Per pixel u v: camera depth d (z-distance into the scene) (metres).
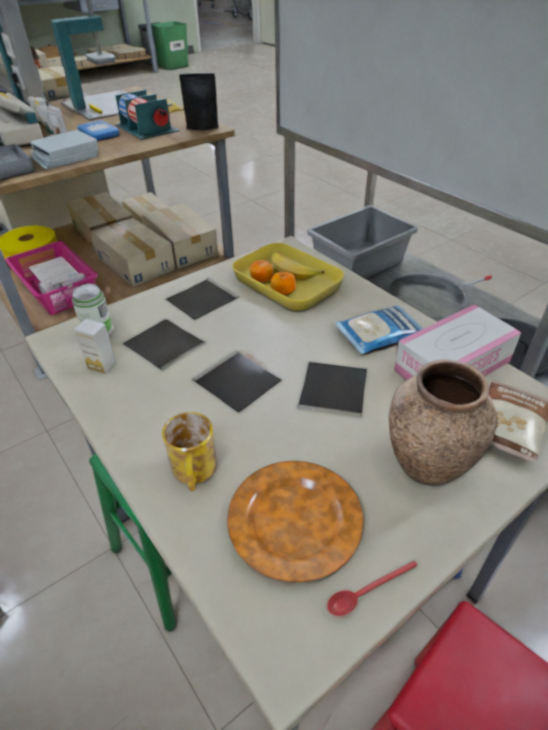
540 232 1.273
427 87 1.357
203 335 1.155
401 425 0.762
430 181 1.473
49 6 5.843
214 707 1.247
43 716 1.237
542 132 1.172
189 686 1.282
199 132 2.041
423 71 1.347
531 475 0.860
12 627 1.393
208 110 2.022
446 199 1.453
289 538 0.772
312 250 1.440
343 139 1.676
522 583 1.469
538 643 1.349
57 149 1.749
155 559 1.198
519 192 1.275
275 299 1.236
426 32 1.295
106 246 2.291
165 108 2.001
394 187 3.586
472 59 1.231
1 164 1.667
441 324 1.045
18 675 1.304
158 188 3.615
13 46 2.121
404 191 3.533
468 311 1.078
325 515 0.801
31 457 1.829
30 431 1.922
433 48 1.298
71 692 1.275
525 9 1.096
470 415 0.726
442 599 1.437
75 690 1.278
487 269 2.755
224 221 2.320
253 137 4.416
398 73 1.409
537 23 1.089
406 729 0.838
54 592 1.464
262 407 0.985
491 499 0.826
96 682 1.291
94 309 1.086
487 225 3.140
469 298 2.086
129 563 1.527
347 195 3.493
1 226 2.833
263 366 1.074
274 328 1.171
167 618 1.344
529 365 1.486
